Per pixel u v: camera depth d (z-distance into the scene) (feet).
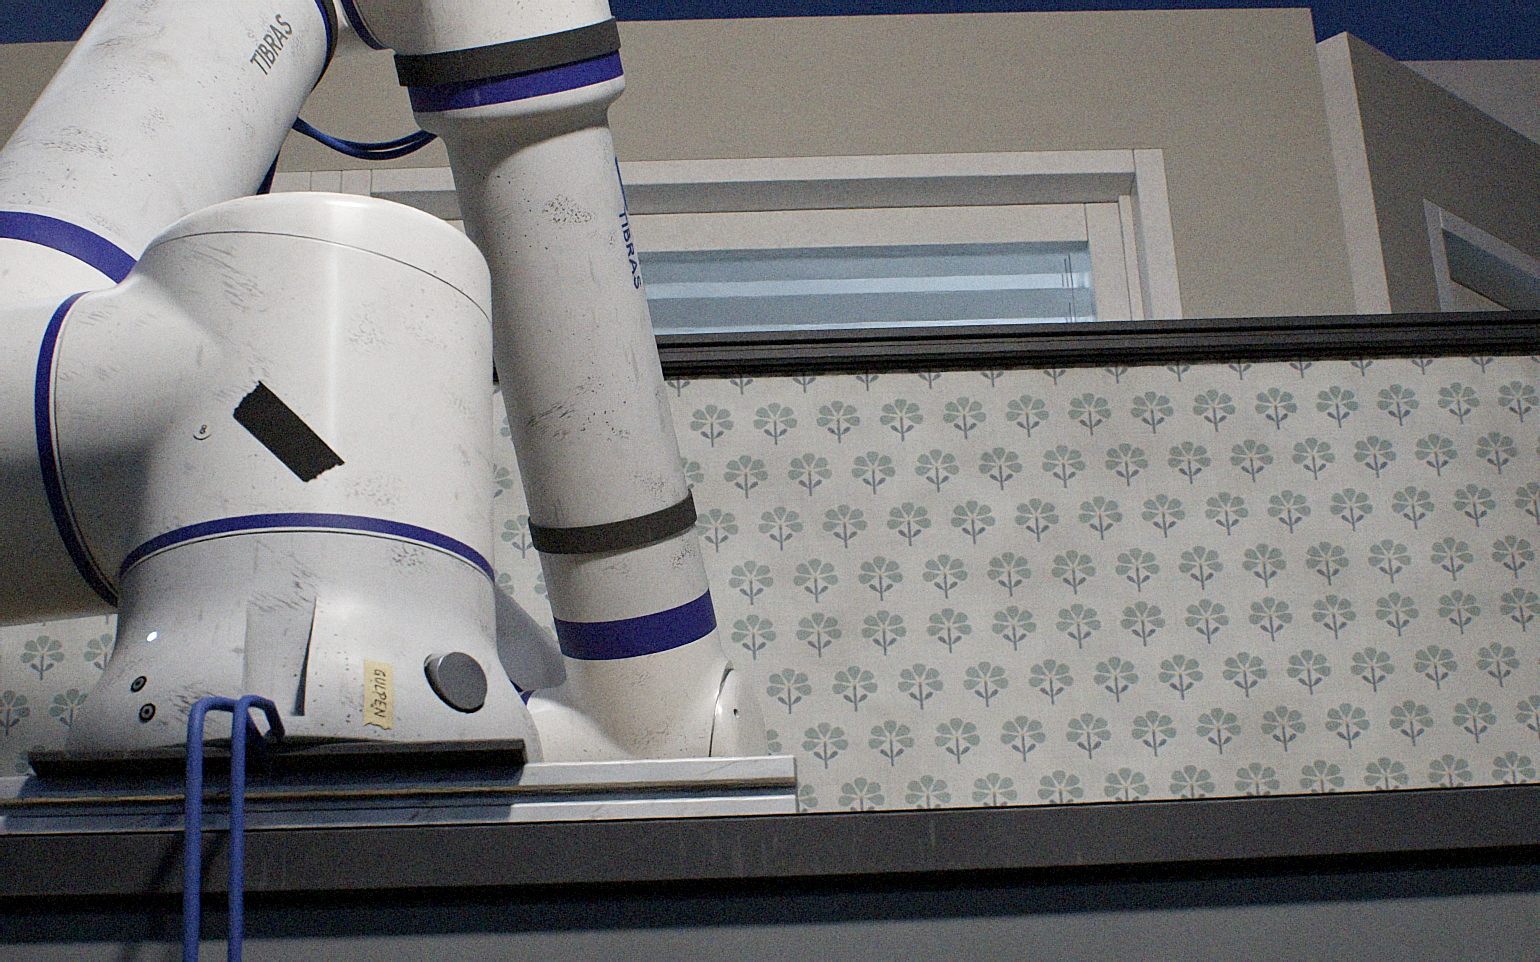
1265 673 8.684
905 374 9.084
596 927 4.031
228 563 4.274
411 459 4.395
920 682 8.674
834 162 9.927
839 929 4.030
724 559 8.833
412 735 4.136
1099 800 8.525
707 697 6.581
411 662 4.203
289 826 4.096
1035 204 10.105
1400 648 8.716
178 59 5.590
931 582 8.803
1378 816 4.061
